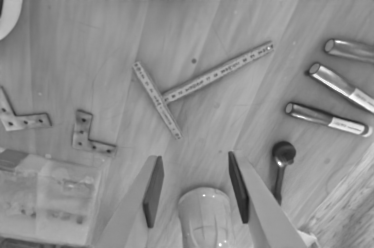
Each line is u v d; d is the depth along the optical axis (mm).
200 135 333
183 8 253
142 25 259
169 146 338
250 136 339
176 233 432
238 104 313
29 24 252
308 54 286
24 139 319
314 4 259
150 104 305
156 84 293
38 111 300
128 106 305
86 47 267
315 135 345
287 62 289
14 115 297
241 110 317
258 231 61
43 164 340
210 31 266
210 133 332
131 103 303
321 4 260
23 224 396
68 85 287
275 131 337
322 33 275
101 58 274
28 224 397
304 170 376
